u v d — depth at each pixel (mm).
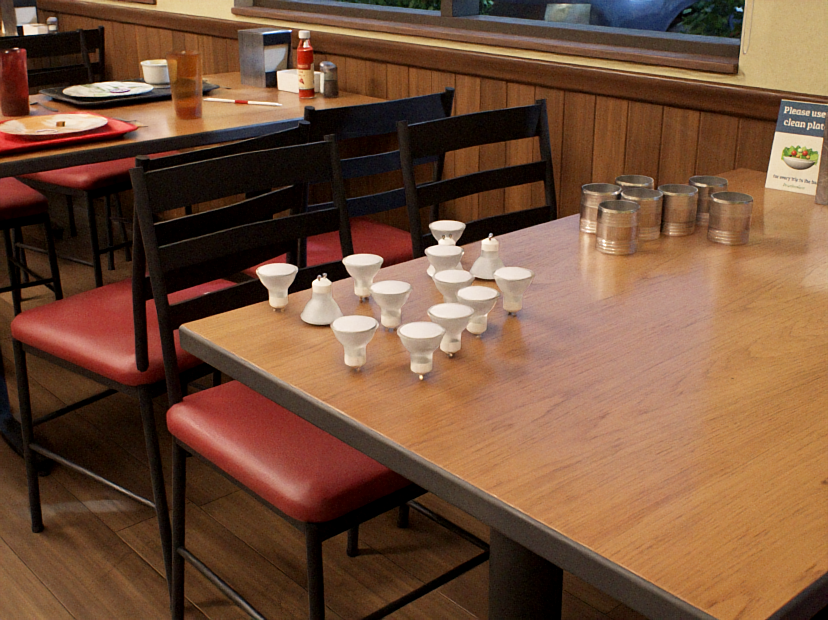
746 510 836
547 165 2111
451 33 2539
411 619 1870
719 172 2077
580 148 2332
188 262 1612
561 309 1262
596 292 1318
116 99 2600
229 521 2174
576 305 1275
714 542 794
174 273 1755
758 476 886
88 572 2008
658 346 1153
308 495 1366
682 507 841
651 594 746
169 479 2337
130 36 3807
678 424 977
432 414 999
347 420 995
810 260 1436
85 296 2061
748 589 738
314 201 3173
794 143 1779
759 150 1999
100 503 2243
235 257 1848
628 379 1072
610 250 1459
